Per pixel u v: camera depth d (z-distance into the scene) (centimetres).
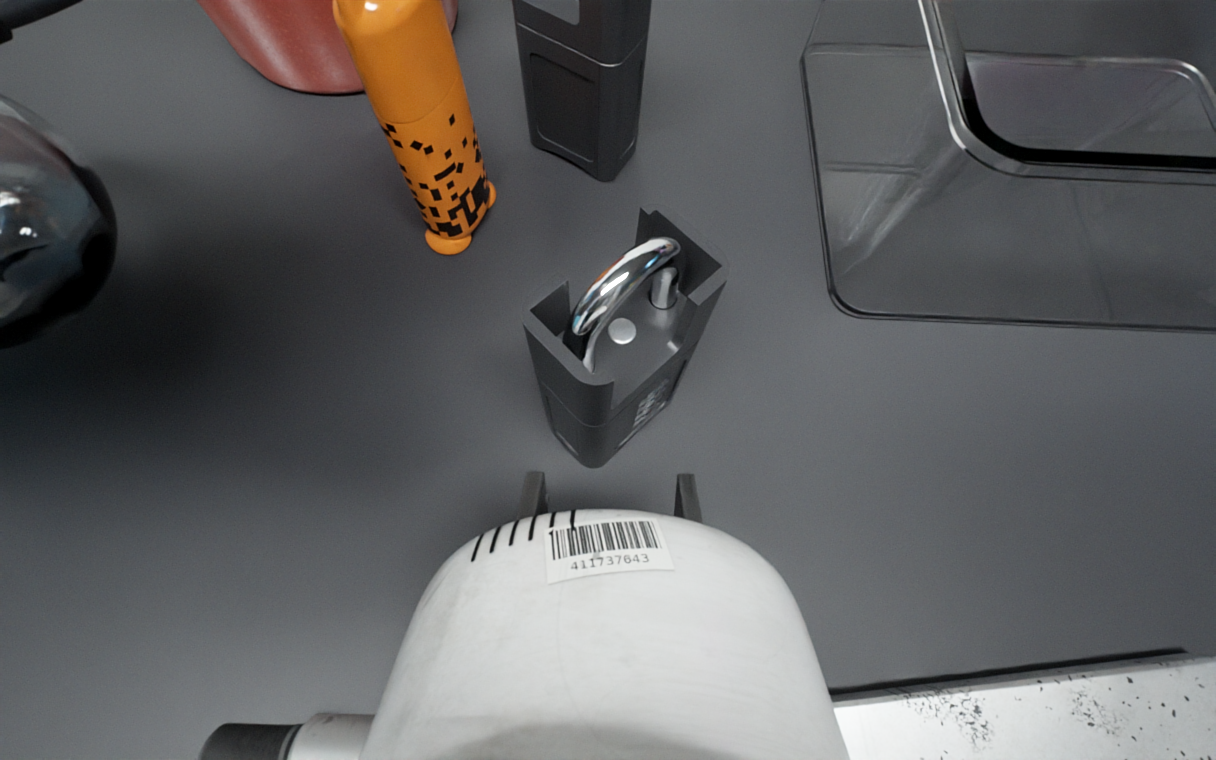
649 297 15.3
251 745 8.2
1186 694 17.6
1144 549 20.4
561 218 24.9
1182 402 22.6
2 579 19.0
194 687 18.0
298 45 24.1
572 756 6.0
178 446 20.8
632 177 25.9
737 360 22.7
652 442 21.4
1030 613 19.5
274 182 25.2
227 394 21.6
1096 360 23.1
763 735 6.6
